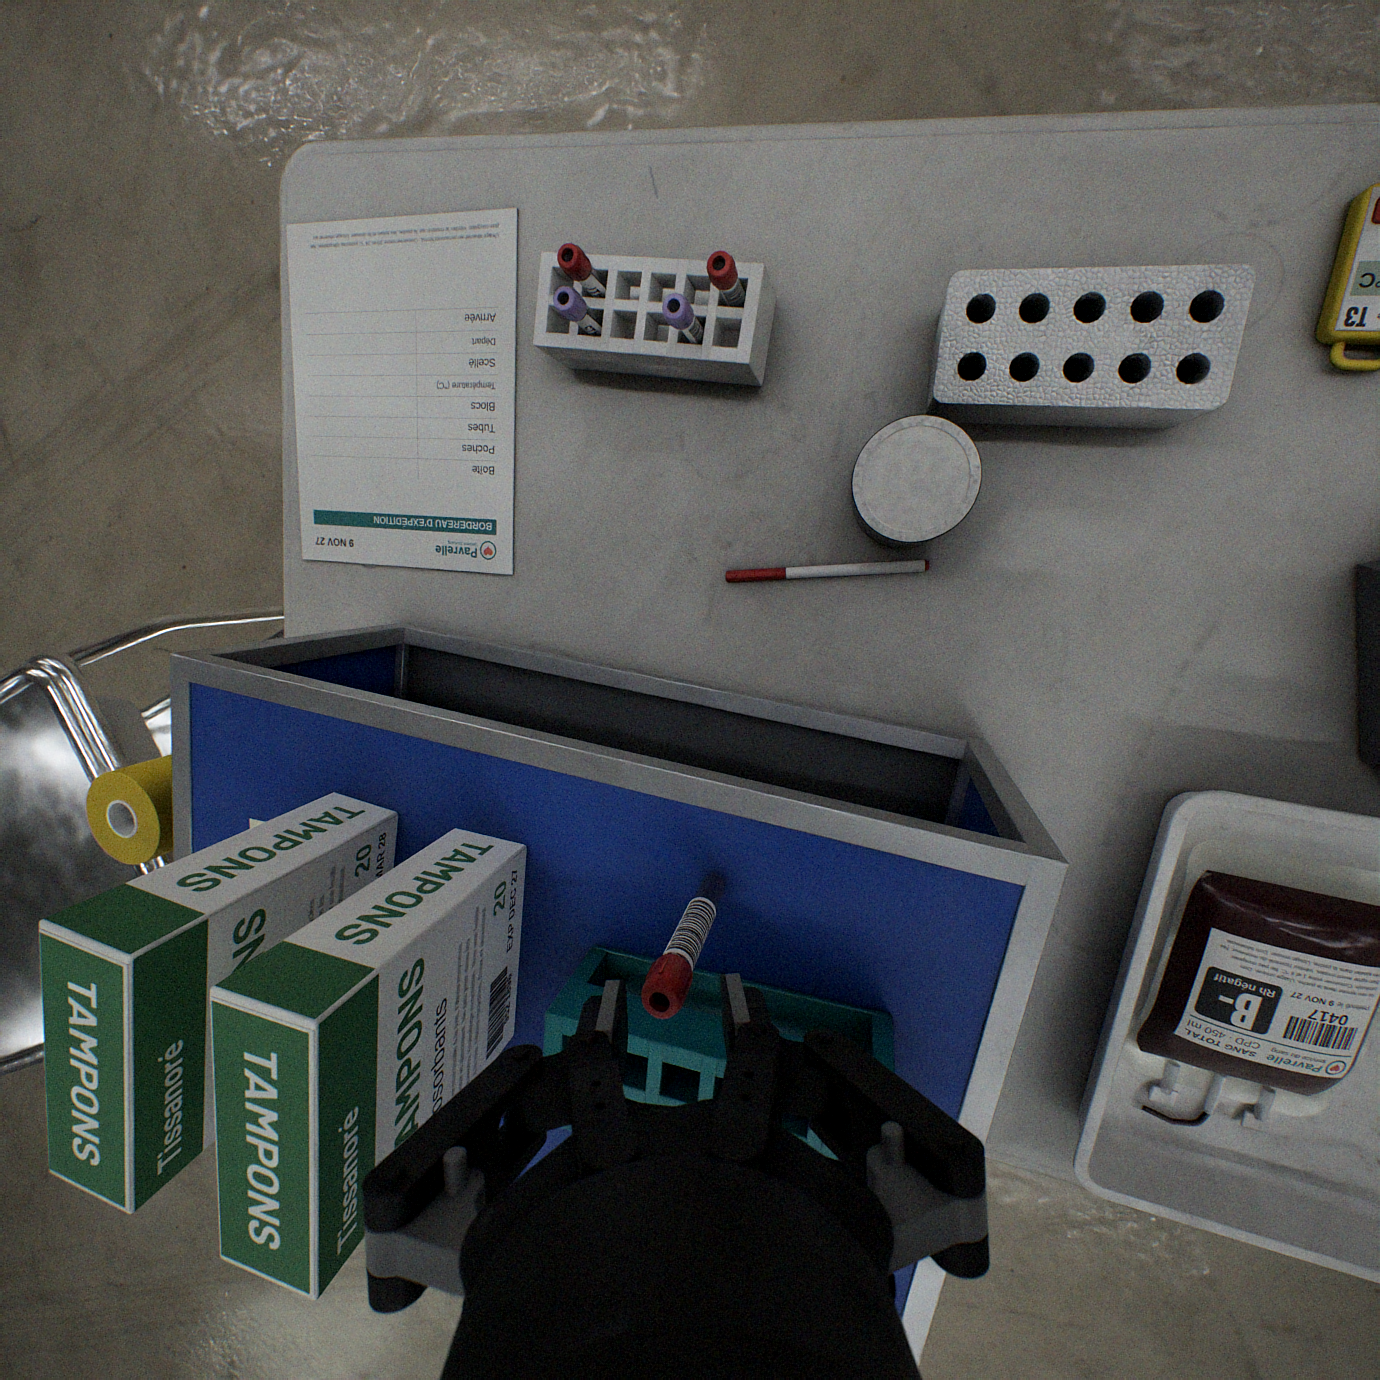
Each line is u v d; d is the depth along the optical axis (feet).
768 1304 0.282
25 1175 7.332
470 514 1.886
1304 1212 1.572
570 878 1.196
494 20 3.958
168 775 1.569
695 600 1.769
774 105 3.655
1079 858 1.631
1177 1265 4.187
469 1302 0.345
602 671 1.825
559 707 1.907
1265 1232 1.525
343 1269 6.236
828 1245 0.333
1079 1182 1.778
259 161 4.508
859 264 1.532
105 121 4.765
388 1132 0.918
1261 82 3.118
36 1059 2.675
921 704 1.665
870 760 1.703
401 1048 0.915
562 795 1.171
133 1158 0.875
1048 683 1.582
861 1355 0.280
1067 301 1.277
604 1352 0.260
